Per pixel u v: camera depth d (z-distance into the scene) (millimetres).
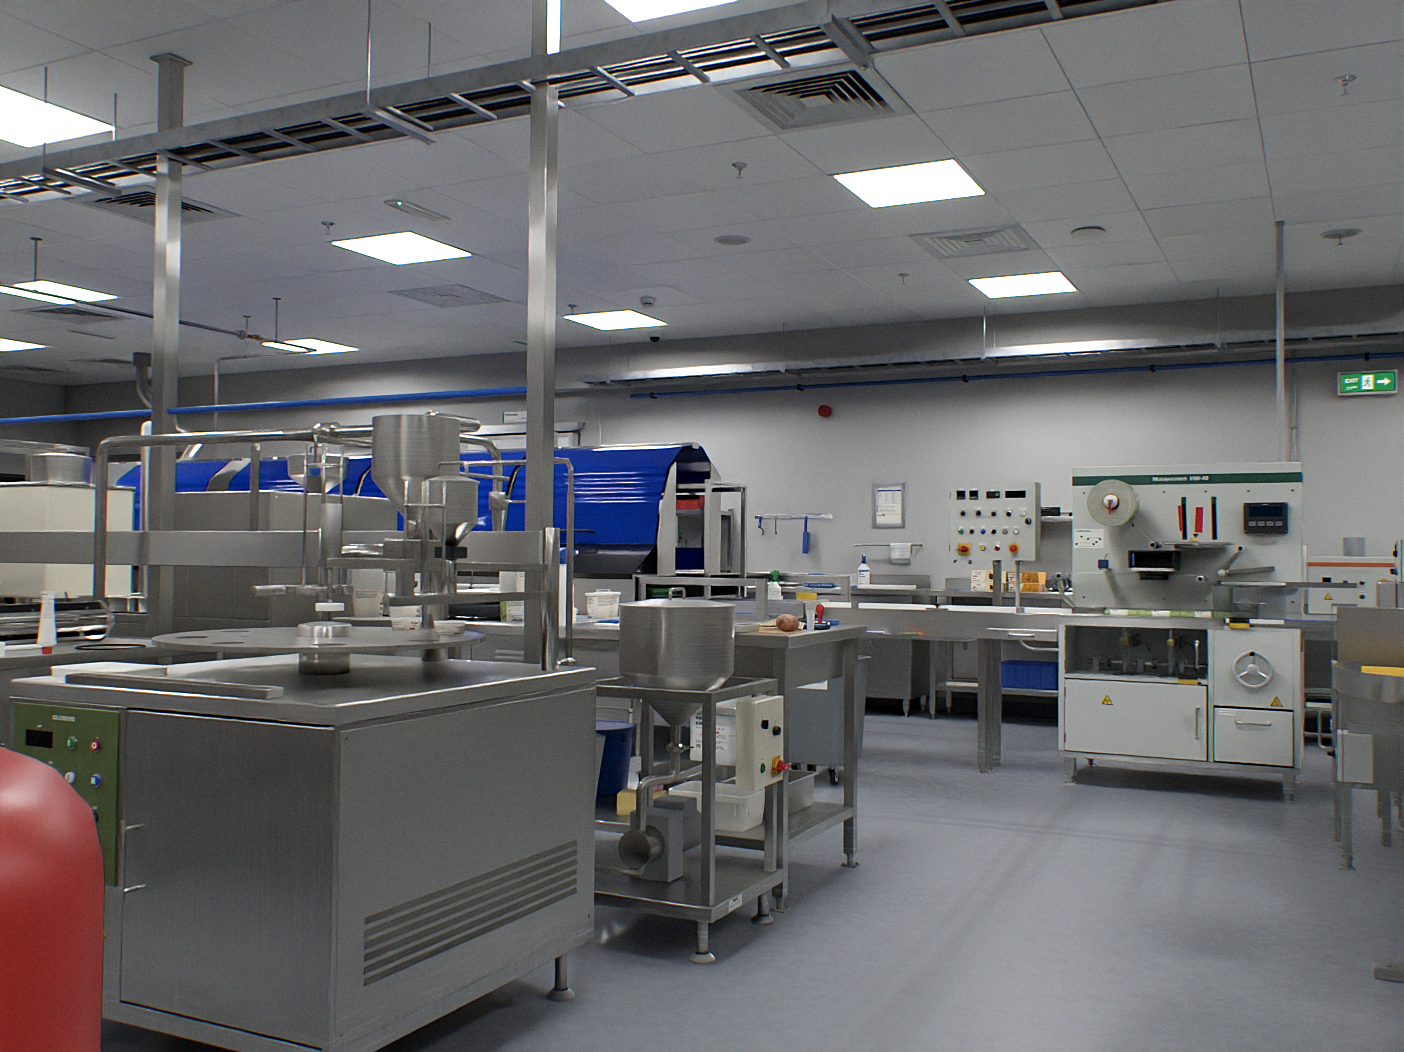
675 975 3399
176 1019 2582
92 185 4686
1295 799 5982
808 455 9790
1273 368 8336
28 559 4669
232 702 2537
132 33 4240
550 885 3076
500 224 6664
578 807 3191
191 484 9048
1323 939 3777
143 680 2654
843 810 4535
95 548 4304
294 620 4809
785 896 4197
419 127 4114
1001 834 5167
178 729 2601
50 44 4339
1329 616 7629
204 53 4406
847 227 6657
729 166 5629
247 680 2863
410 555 3281
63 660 3350
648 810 3813
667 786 4543
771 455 9930
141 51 4394
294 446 12168
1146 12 4004
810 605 7134
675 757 3802
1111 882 4418
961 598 9223
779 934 3776
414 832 2621
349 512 5081
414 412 11526
